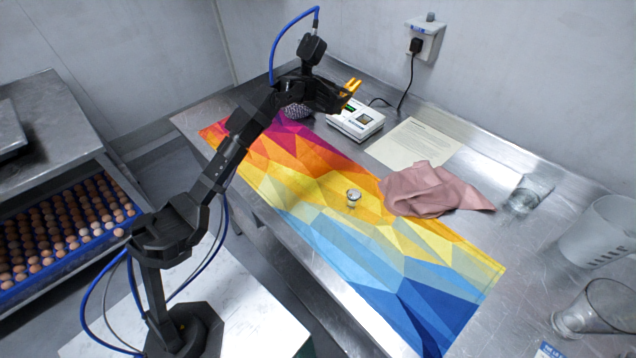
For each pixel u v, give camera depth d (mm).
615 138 719
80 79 1630
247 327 778
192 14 1831
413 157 930
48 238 1580
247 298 827
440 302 643
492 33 796
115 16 1579
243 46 1928
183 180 2110
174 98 2055
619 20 608
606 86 679
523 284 662
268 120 535
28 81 1426
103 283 1636
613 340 584
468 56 877
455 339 596
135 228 491
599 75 678
